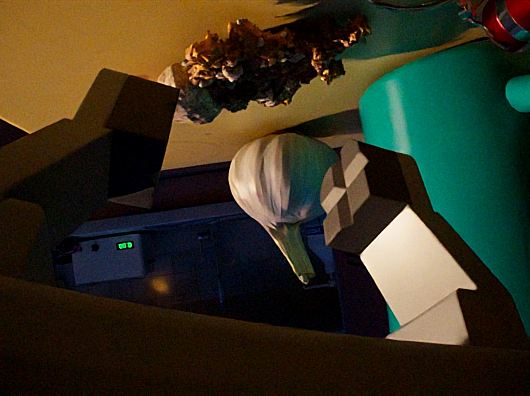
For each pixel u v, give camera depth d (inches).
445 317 2.30
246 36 3.14
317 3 3.17
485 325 2.18
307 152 6.76
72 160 2.05
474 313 2.21
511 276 3.88
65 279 65.59
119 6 2.77
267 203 6.87
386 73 5.11
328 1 3.16
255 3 3.05
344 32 3.47
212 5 2.98
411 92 4.56
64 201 2.21
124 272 54.32
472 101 4.12
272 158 6.64
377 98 5.06
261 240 70.18
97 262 54.07
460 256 2.53
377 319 25.19
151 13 2.95
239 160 7.27
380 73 5.09
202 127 6.48
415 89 4.52
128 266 54.48
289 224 7.54
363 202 2.76
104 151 2.29
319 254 61.54
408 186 2.90
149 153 2.41
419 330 2.50
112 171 2.52
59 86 3.94
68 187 2.16
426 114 4.43
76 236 47.12
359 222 2.93
